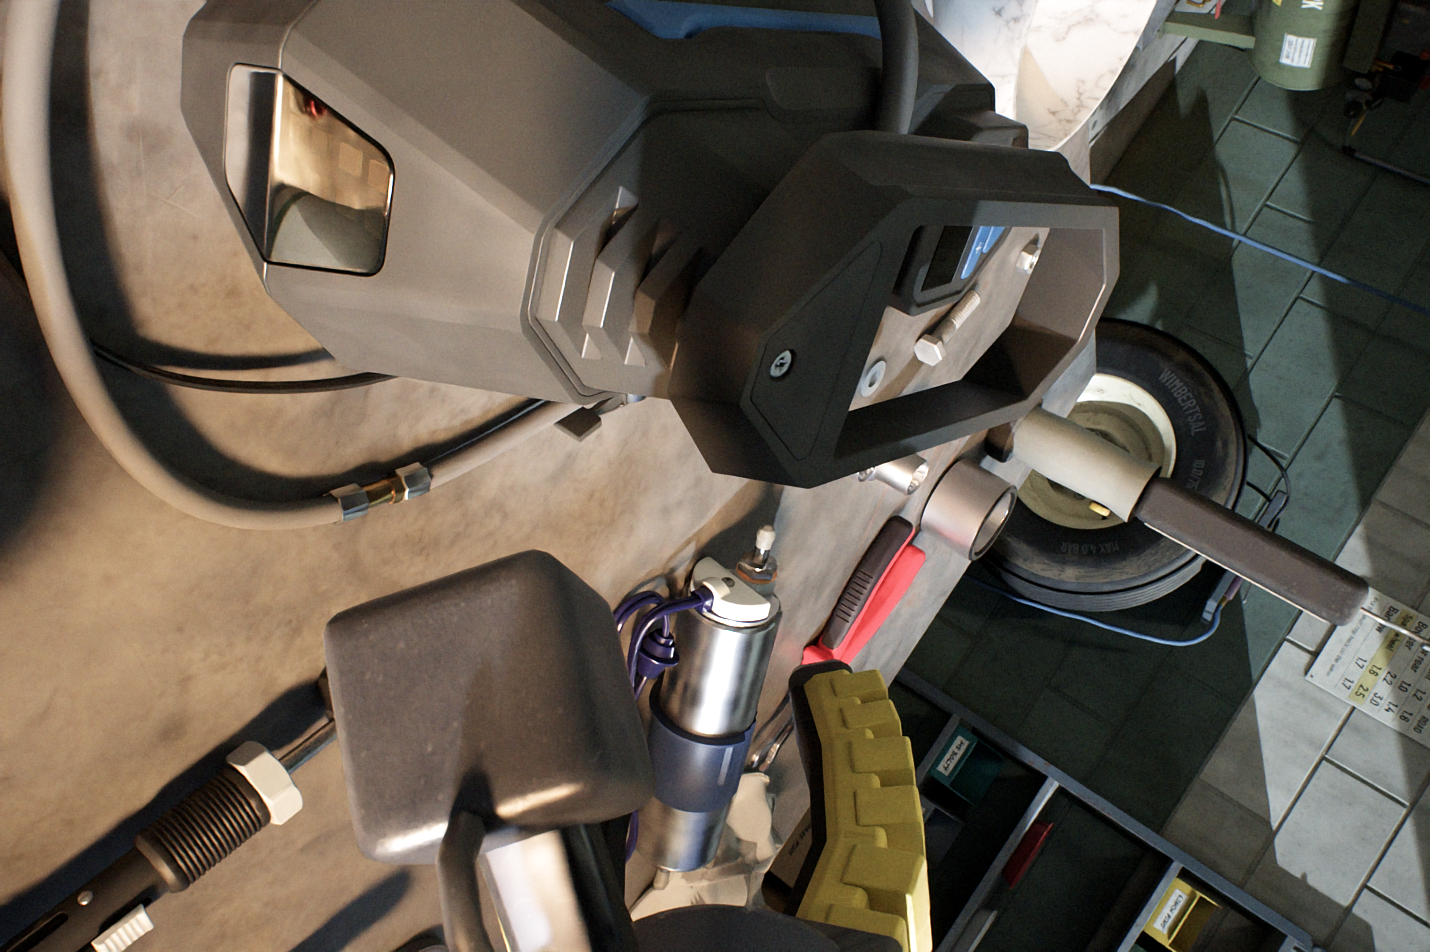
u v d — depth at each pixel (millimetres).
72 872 341
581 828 116
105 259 254
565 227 195
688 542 562
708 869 766
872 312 202
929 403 258
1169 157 3648
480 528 418
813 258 187
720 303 184
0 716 293
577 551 481
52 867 334
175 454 295
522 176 192
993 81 433
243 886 413
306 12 196
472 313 203
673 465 510
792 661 786
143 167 250
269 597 349
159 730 340
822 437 213
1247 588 3209
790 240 187
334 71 194
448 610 107
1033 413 877
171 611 321
